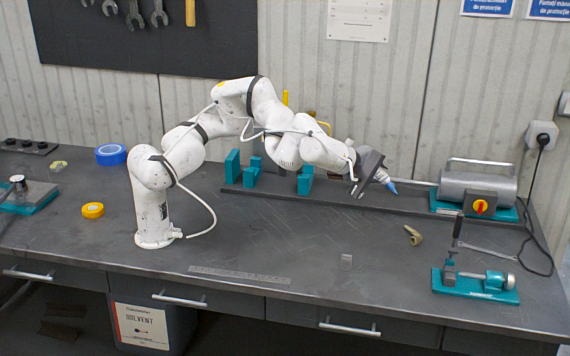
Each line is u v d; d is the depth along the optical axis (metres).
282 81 1.941
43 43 2.068
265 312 1.567
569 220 1.953
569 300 2.739
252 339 2.206
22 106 2.246
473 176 1.753
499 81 1.775
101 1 1.934
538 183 1.912
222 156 2.148
